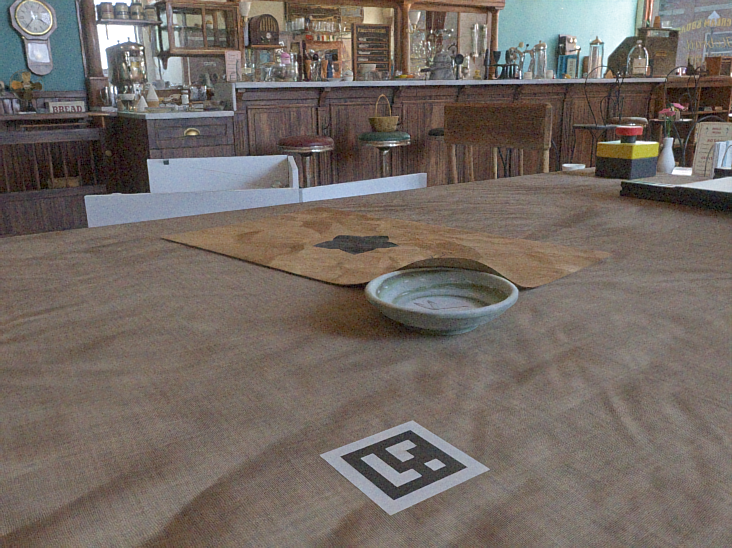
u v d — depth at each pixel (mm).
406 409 307
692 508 232
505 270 531
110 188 4315
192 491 247
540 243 615
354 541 218
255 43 6548
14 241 672
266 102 4067
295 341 392
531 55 5478
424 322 378
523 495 241
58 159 5972
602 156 1065
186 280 523
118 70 5846
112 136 4241
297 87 4127
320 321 425
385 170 4112
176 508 237
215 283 513
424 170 4841
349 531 223
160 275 538
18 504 241
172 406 314
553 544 215
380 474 255
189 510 236
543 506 234
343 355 370
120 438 285
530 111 1425
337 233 678
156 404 316
